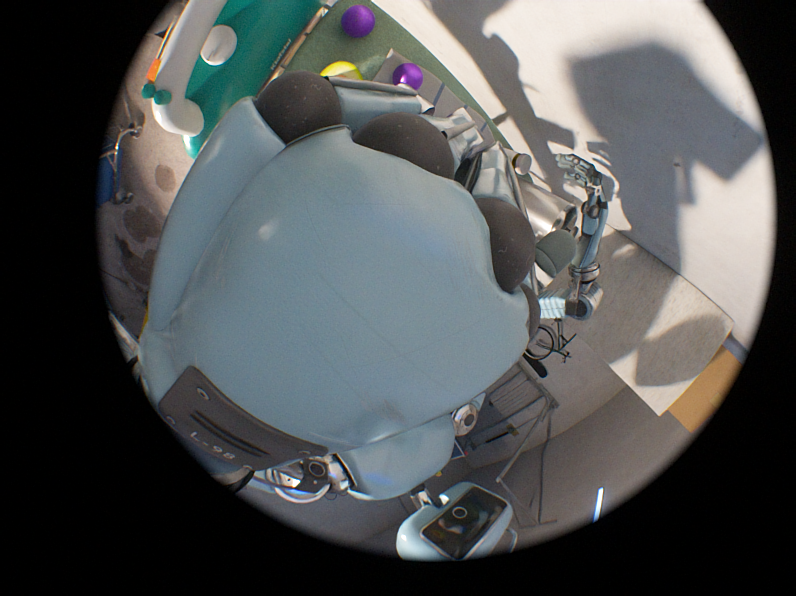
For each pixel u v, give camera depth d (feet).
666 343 1.012
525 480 3.708
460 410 1.031
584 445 3.703
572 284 0.999
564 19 0.469
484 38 0.892
